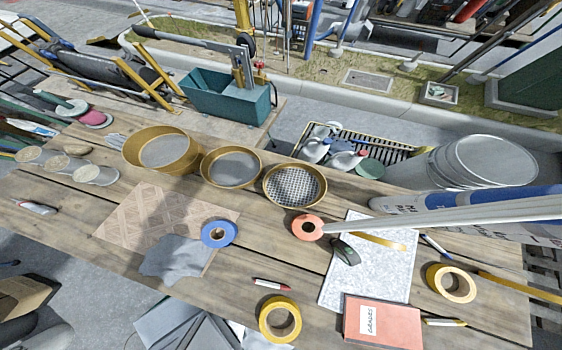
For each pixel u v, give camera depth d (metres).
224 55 1.614
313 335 0.275
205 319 0.285
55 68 0.643
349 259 0.259
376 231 0.338
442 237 0.338
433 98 1.294
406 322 0.270
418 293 0.299
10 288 0.855
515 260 0.321
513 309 0.290
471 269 0.315
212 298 0.295
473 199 0.171
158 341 0.298
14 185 0.380
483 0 1.484
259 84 0.541
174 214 0.353
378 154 0.833
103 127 0.444
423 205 0.227
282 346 0.342
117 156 0.411
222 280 0.306
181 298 0.295
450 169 0.443
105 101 0.747
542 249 0.878
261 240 0.334
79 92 0.769
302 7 1.285
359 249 0.324
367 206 0.363
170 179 0.387
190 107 0.734
